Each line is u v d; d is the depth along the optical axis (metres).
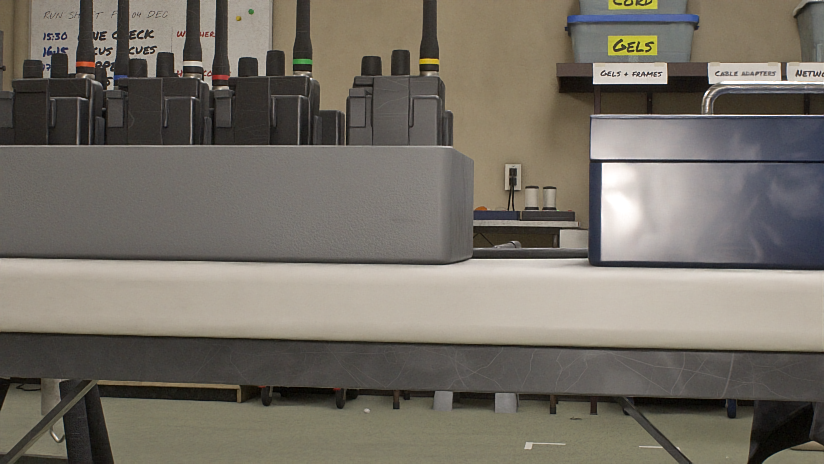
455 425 4.897
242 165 0.755
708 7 5.543
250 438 4.533
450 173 0.742
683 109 5.558
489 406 5.436
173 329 0.743
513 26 5.666
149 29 5.898
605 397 5.603
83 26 0.815
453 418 5.078
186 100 0.782
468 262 0.806
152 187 0.763
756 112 5.513
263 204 0.753
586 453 4.306
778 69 5.071
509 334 0.714
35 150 0.774
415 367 0.778
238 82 0.765
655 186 0.735
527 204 5.421
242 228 0.755
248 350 0.794
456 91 5.703
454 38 5.704
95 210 0.768
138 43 5.906
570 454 4.284
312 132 0.790
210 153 0.758
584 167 5.620
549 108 5.643
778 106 5.499
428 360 0.777
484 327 0.715
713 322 0.696
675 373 0.756
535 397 5.647
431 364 0.777
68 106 0.789
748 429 4.858
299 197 0.750
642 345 0.707
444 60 5.711
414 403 5.504
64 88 0.808
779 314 0.691
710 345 0.700
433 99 0.759
